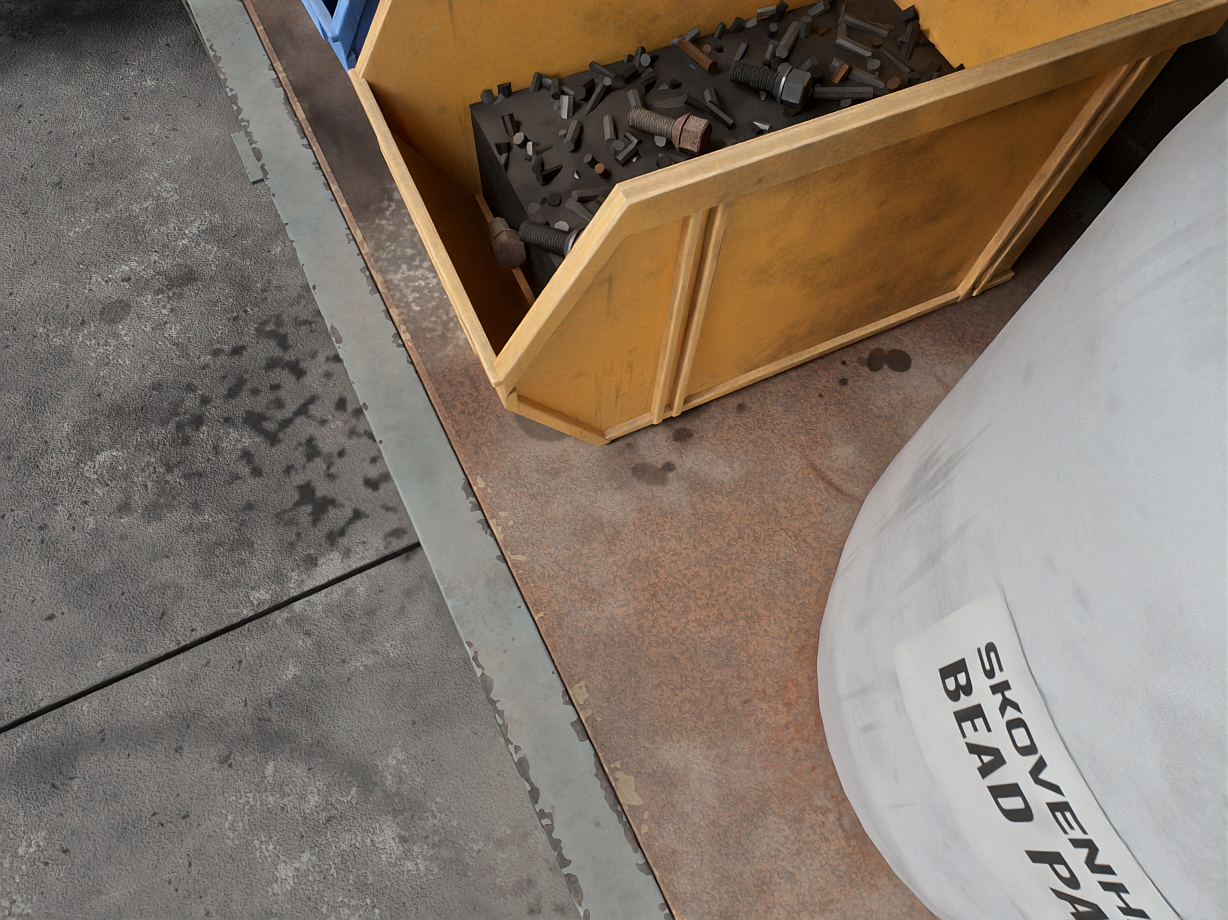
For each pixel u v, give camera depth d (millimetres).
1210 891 157
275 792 550
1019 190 421
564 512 444
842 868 373
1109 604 161
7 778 548
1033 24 428
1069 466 173
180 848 534
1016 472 196
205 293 722
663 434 466
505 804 552
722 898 366
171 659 586
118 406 671
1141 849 171
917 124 316
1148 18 331
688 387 453
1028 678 191
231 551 622
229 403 676
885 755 287
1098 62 335
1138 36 331
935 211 400
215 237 749
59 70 834
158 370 687
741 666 411
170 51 851
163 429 664
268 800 548
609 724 397
